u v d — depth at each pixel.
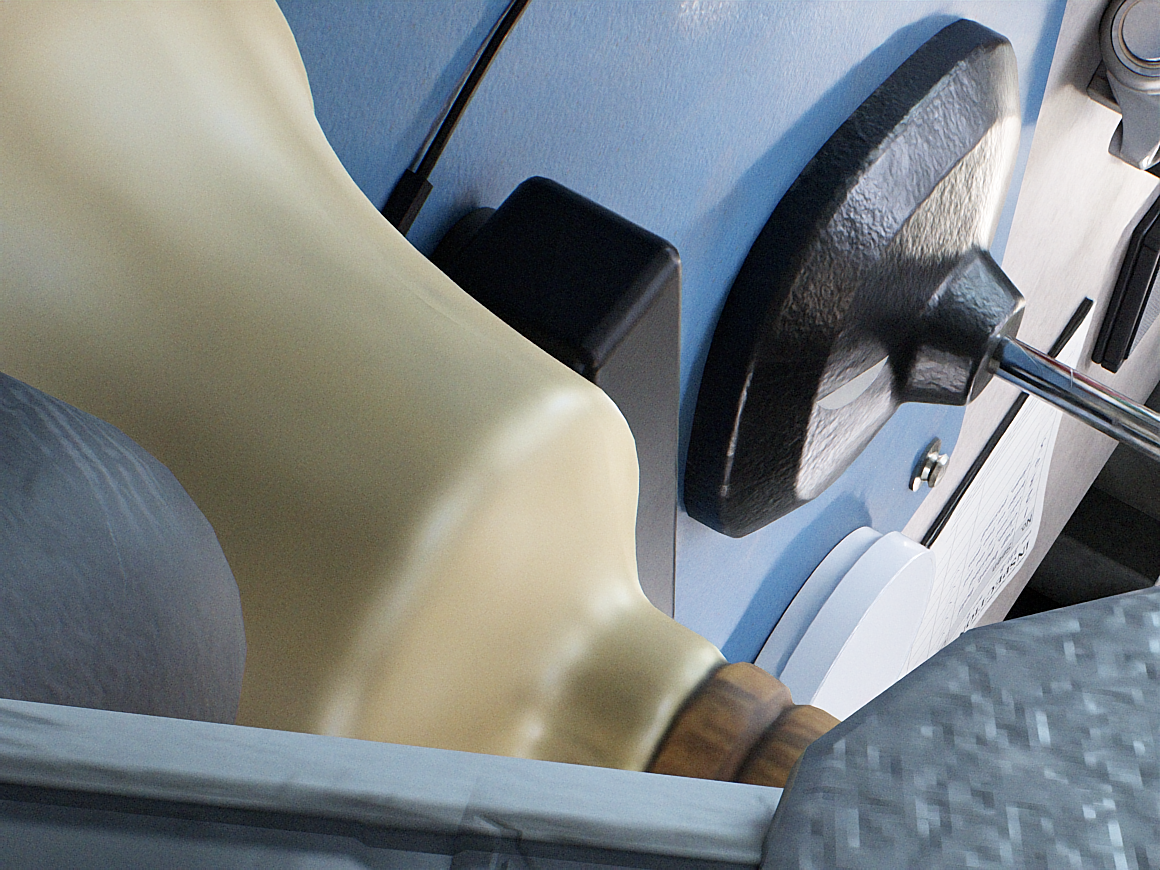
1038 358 0.408
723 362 0.371
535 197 0.260
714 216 0.342
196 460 0.161
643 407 0.273
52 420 0.072
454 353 0.171
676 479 0.300
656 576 0.312
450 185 0.256
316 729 0.163
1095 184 0.612
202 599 0.074
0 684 0.066
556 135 0.276
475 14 0.242
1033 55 0.472
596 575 0.176
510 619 0.169
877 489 0.539
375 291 0.172
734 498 0.393
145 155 0.166
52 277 0.160
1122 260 0.712
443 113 0.246
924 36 0.395
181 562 0.073
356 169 0.235
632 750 0.173
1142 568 1.008
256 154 0.174
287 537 0.161
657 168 0.311
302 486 0.162
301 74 0.199
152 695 0.071
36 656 0.067
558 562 0.172
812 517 0.493
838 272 0.371
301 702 0.163
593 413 0.177
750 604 0.481
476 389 0.169
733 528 0.404
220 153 0.171
